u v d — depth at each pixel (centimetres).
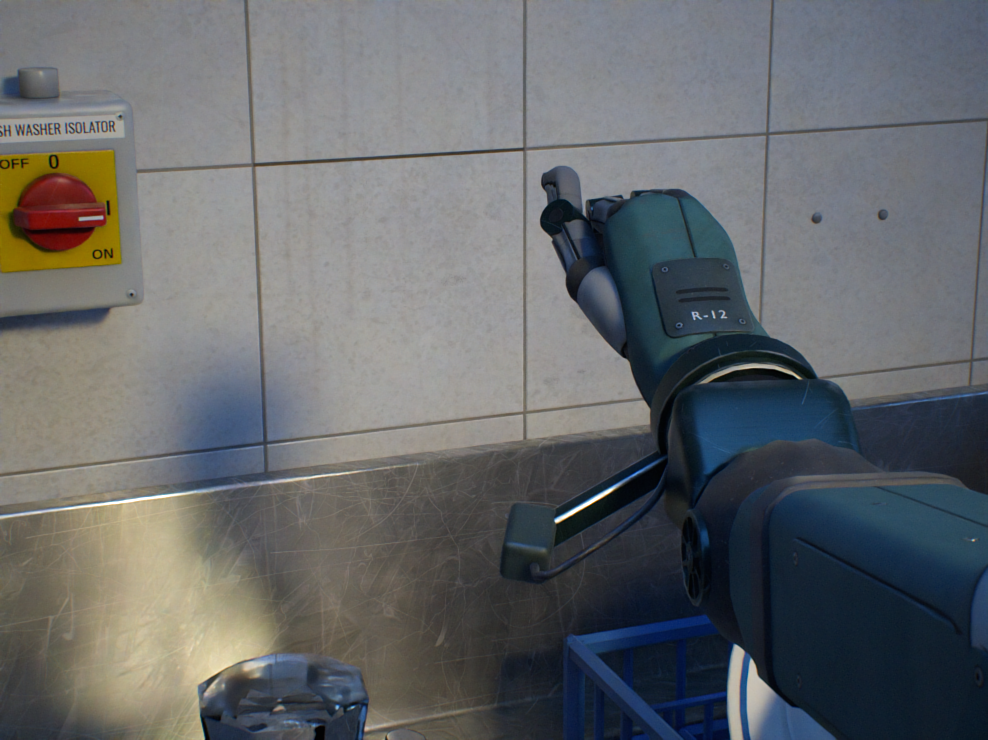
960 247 139.5
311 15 115.8
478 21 120.2
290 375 121.2
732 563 53.7
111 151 105.5
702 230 69.3
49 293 106.3
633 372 67.4
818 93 131.5
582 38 123.3
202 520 116.0
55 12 109.9
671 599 131.3
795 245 133.9
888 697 39.6
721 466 59.0
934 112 135.6
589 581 128.3
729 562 54.1
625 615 130.1
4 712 114.1
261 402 120.9
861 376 139.0
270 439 121.8
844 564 42.6
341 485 119.1
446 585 123.9
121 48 111.8
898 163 135.5
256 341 119.7
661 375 65.5
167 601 116.5
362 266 121.3
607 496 63.1
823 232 134.5
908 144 135.4
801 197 133.0
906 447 136.0
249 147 116.4
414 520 121.8
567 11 122.4
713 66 127.7
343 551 120.3
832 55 131.1
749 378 62.0
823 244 134.8
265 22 114.8
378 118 119.2
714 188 130.1
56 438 116.2
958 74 135.6
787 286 134.5
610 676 110.3
